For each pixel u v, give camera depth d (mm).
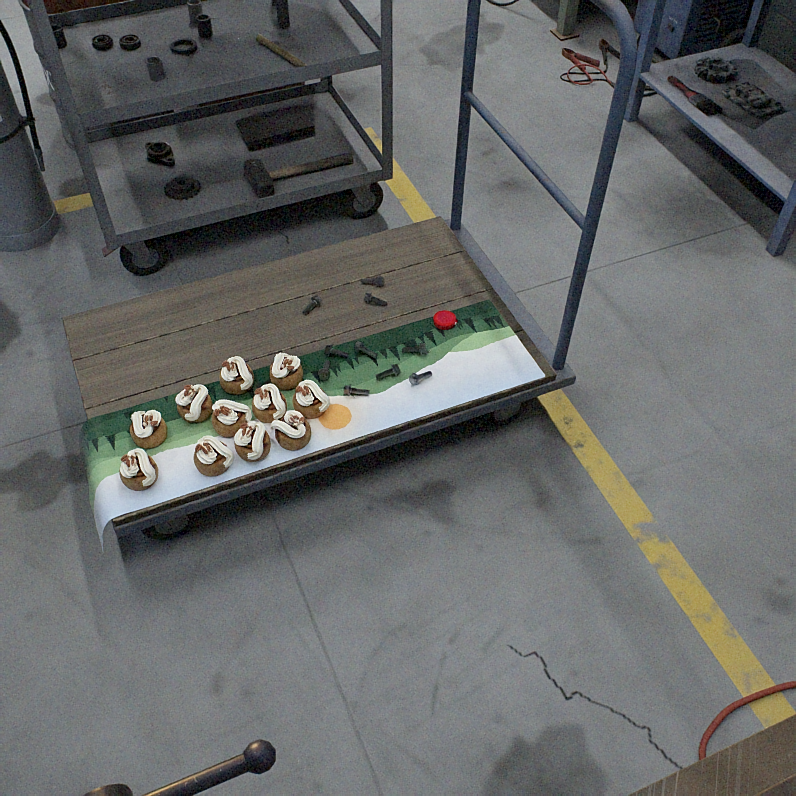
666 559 1775
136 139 2484
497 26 3243
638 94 2751
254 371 1841
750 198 2564
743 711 1573
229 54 2133
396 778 1496
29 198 2312
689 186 2601
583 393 2067
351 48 2154
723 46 2929
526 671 1621
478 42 3164
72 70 2081
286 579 1744
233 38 2184
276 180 2359
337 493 1879
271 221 2486
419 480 1902
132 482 1616
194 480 1658
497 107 2881
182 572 1753
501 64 3062
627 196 2568
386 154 2304
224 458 1648
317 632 1673
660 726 1555
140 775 1498
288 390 1806
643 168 2660
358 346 1857
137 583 1737
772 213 2518
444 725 1555
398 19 3276
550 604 1710
